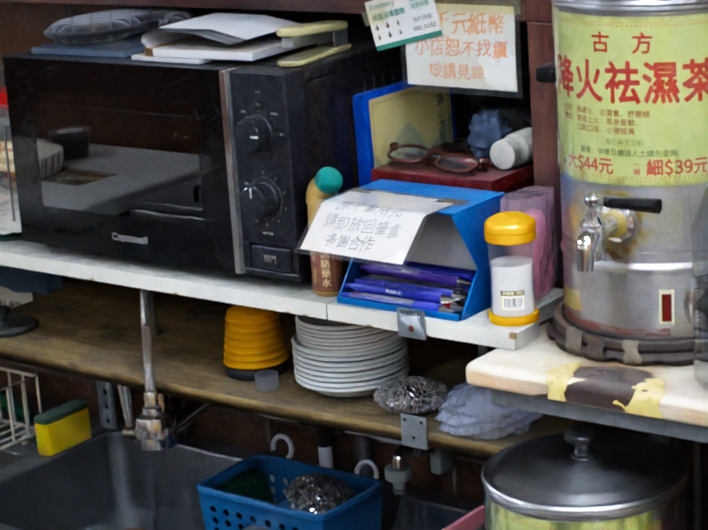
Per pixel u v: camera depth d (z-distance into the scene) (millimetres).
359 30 2199
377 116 2053
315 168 2012
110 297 2619
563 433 1885
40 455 2656
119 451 2736
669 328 1775
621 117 1731
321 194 1971
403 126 2093
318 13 2358
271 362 2246
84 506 2705
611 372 1763
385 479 2492
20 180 2242
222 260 2070
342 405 2136
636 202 1686
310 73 1986
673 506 1759
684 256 1757
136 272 2147
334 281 1997
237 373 2247
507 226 1835
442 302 1904
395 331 2133
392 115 2075
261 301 2034
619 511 1721
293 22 2089
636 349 1773
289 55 2055
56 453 2657
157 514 2726
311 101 1993
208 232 2072
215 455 2625
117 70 2094
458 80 1979
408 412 2071
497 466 1817
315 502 2343
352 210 1907
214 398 2215
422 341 2344
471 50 1958
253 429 2618
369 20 2027
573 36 1747
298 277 2012
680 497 1772
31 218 2247
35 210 2239
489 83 1956
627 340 1779
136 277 2144
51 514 2653
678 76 1708
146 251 2140
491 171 1988
